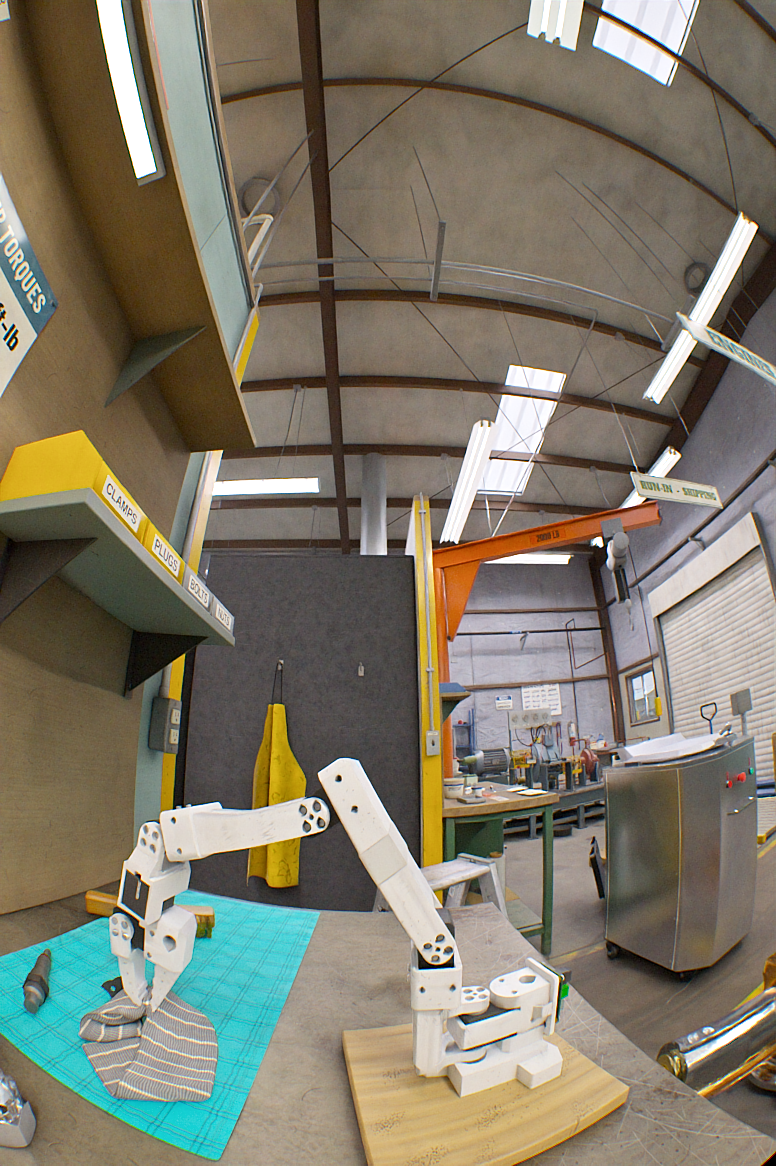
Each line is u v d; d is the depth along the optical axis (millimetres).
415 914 188
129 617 555
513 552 3891
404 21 1425
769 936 630
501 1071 136
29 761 324
